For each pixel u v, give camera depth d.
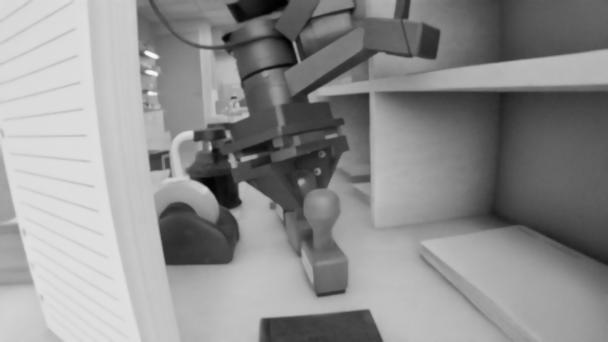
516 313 0.181
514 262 0.240
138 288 0.129
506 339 0.180
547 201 0.301
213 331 0.209
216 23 7.001
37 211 0.164
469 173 0.372
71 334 0.180
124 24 0.115
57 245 0.157
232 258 0.303
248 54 0.291
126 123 0.121
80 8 0.104
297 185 0.303
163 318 0.140
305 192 0.309
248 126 0.288
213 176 0.435
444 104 0.351
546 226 0.304
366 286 0.256
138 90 0.124
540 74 0.129
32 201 0.166
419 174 0.364
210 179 0.435
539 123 0.304
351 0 0.278
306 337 0.182
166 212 0.294
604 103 0.234
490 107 0.360
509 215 0.359
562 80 0.118
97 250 0.131
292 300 0.243
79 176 0.126
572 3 0.251
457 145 0.363
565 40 0.262
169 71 6.544
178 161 0.971
